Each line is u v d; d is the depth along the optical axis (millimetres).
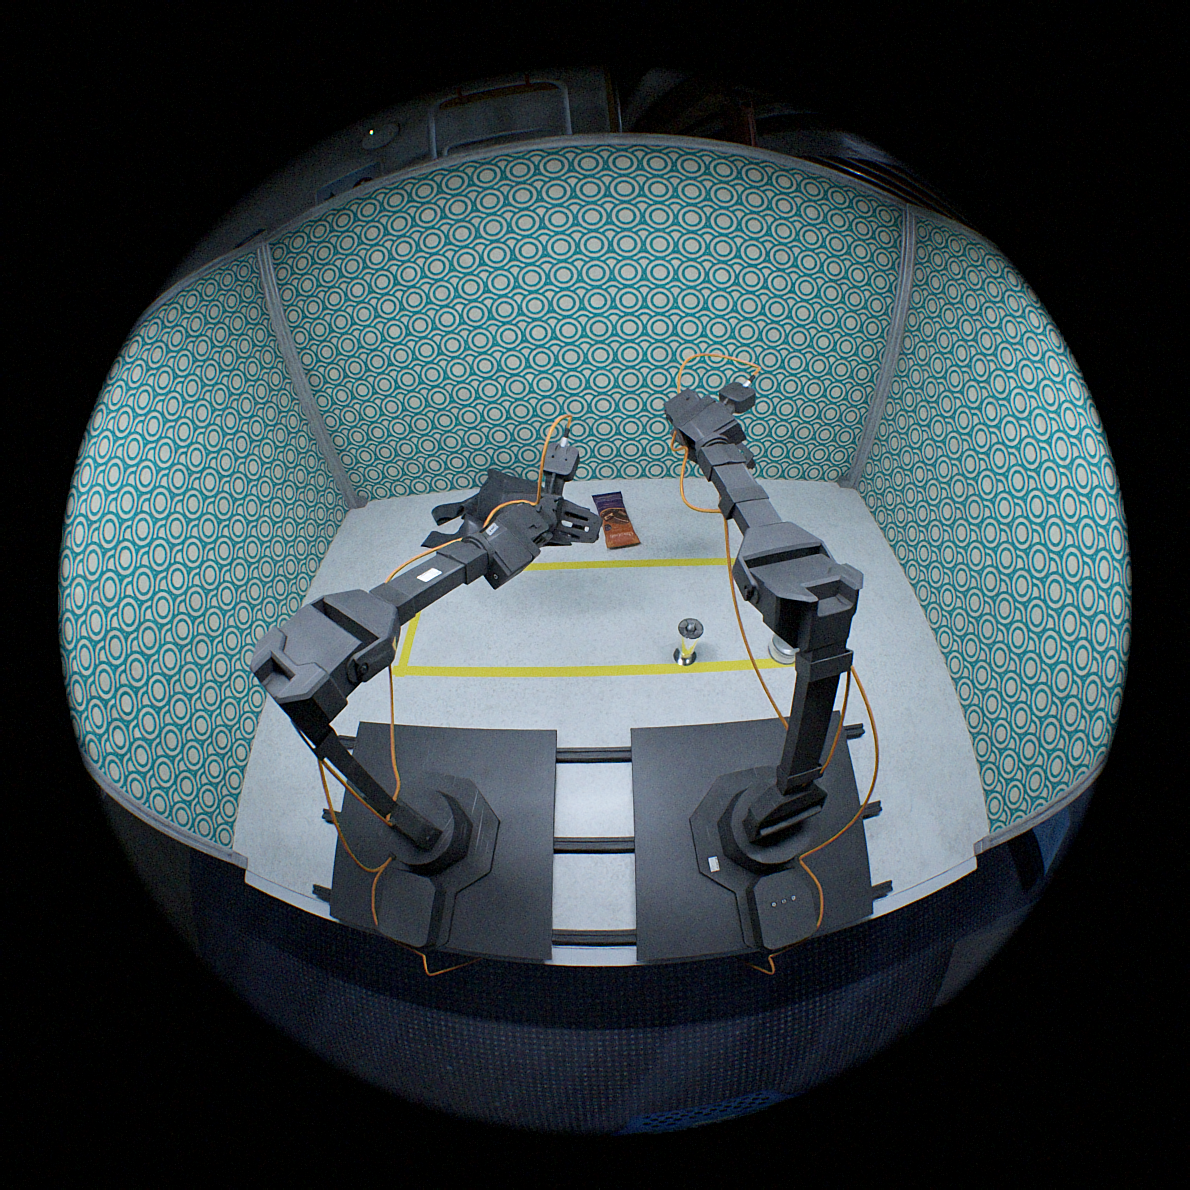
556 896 549
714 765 643
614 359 883
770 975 888
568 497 1115
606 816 628
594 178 542
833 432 997
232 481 665
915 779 596
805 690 361
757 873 519
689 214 600
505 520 499
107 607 329
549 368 899
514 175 526
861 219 518
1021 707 474
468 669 809
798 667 365
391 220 568
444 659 826
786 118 595
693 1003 862
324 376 849
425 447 1054
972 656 640
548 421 1012
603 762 686
